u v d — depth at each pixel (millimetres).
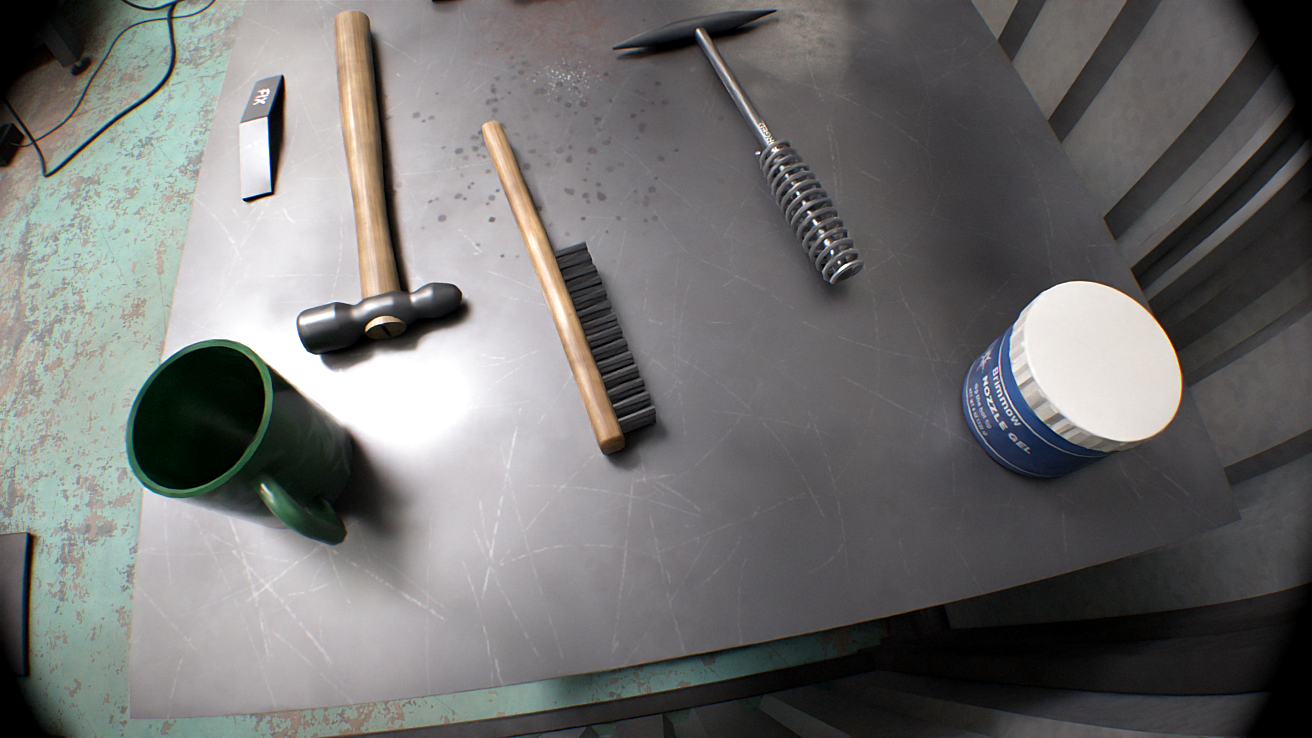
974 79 489
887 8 526
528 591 336
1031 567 335
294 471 304
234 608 331
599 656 322
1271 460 423
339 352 396
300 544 346
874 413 374
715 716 879
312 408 325
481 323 403
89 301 1475
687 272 416
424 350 395
